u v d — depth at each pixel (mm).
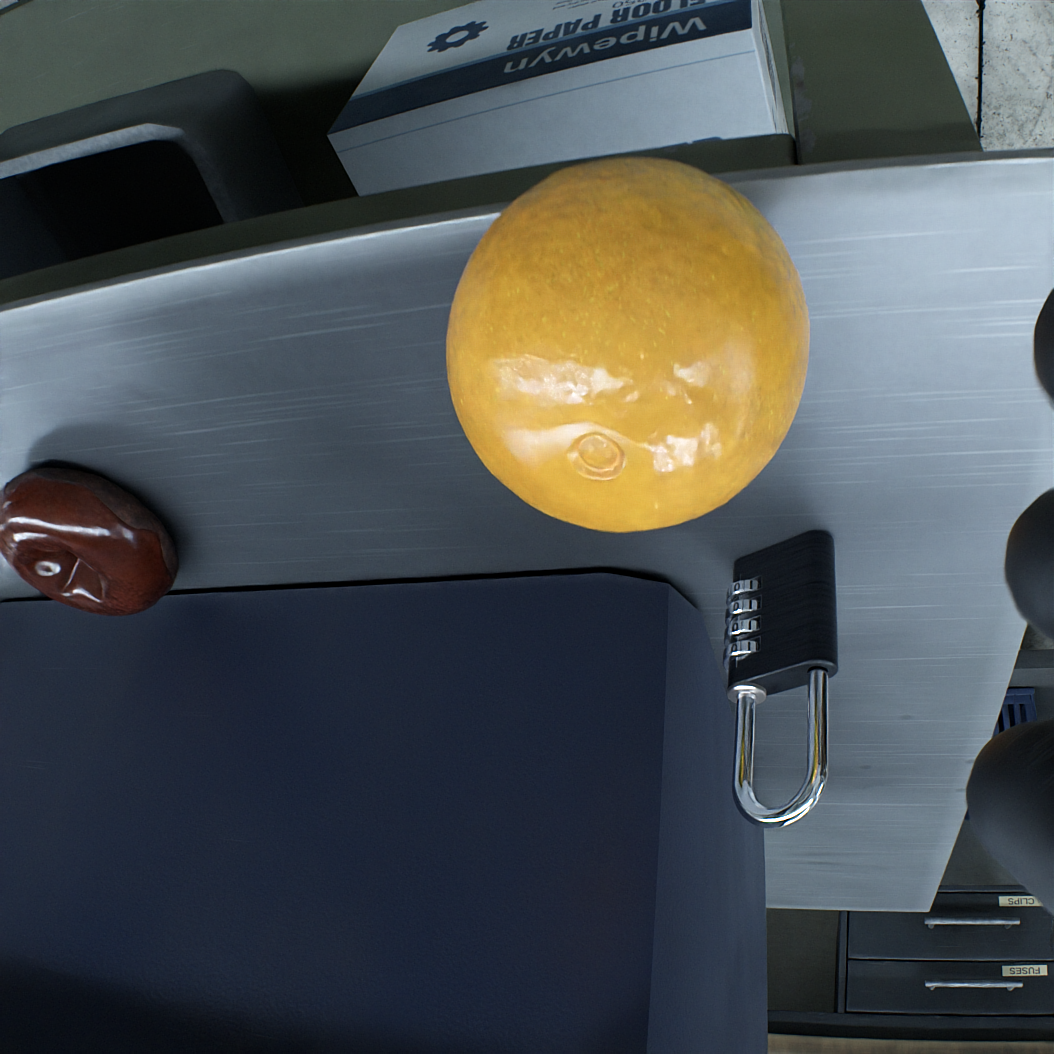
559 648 326
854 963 1431
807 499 299
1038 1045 1233
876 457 278
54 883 323
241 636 383
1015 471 270
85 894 315
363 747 323
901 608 338
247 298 270
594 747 295
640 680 313
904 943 1426
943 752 425
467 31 748
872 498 293
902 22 267
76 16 853
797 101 251
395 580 382
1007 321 228
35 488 340
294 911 286
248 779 329
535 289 171
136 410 321
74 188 1036
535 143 680
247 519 365
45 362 308
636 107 642
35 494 339
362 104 716
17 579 447
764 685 297
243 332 281
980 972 1357
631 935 255
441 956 261
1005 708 1699
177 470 346
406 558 367
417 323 267
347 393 296
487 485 322
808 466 287
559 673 319
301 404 304
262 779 327
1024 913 1392
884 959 1423
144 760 352
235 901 295
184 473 347
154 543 360
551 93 644
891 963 1412
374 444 315
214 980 277
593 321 167
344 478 333
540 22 705
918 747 424
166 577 372
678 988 254
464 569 366
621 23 649
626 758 293
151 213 1054
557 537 339
